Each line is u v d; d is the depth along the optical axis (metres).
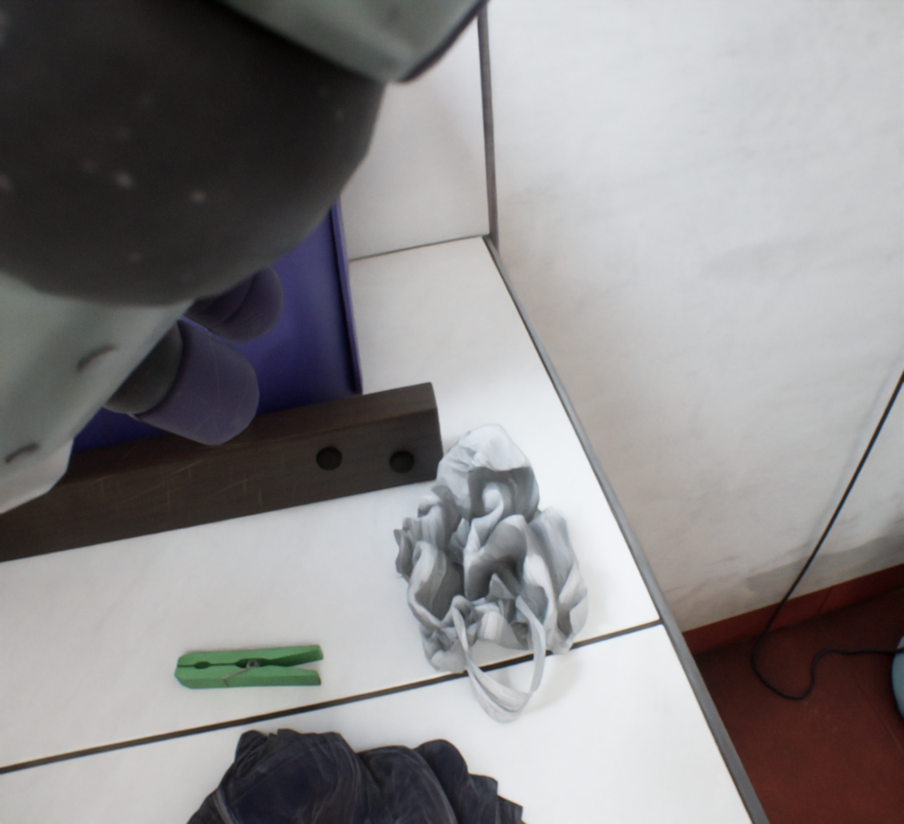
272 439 0.340
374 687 0.289
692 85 0.542
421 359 0.466
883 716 1.105
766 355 0.765
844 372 0.815
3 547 0.351
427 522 0.299
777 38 0.528
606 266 0.641
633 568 0.323
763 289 0.700
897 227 0.683
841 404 0.855
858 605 1.271
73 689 0.297
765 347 0.756
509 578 0.297
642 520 0.916
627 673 0.282
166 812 0.253
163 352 0.075
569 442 0.392
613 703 0.273
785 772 1.058
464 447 0.292
